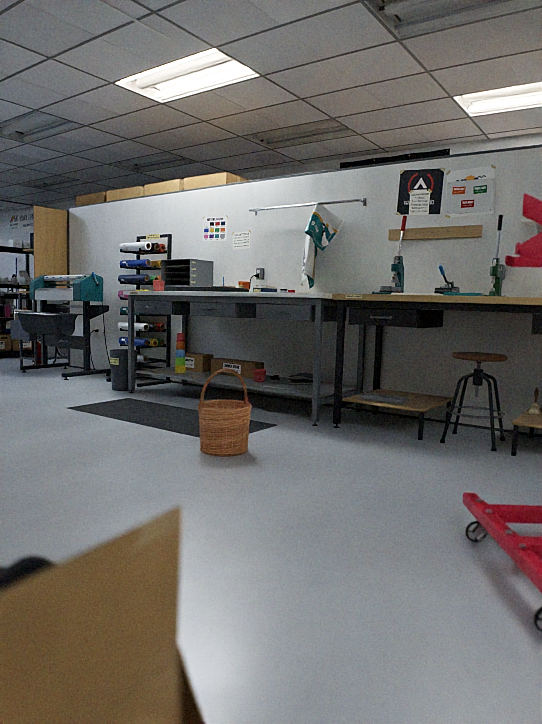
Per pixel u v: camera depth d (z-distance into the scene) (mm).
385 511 2165
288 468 2708
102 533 1877
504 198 3528
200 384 5254
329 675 1177
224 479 2509
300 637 1316
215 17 3544
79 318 6303
